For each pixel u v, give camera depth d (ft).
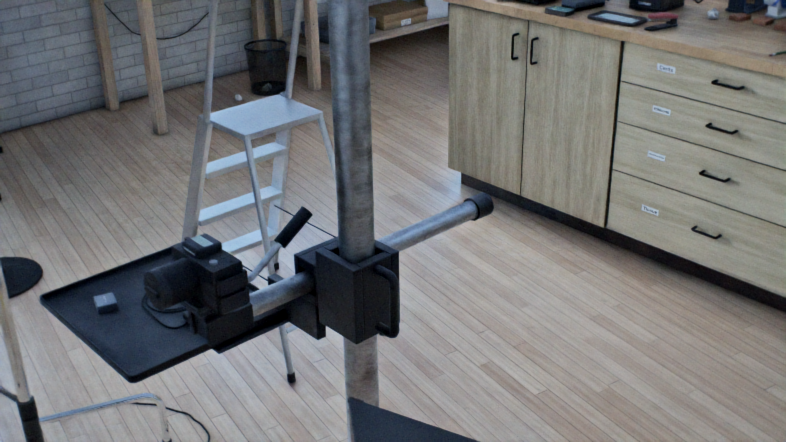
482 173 13.771
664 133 11.202
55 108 17.483
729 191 10.784
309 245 12.731
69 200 14.187
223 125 9.636
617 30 11.127
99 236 13.070
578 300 11.322
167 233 13.124
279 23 19.948
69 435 9.142
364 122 4.659
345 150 4.706
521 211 13.600
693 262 11.745
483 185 14.169
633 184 11.782
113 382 9.934
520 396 9.617
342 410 9.453
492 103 13.176
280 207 11.440
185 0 18.637
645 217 11.802
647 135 11.394
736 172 10.639
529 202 13.560
